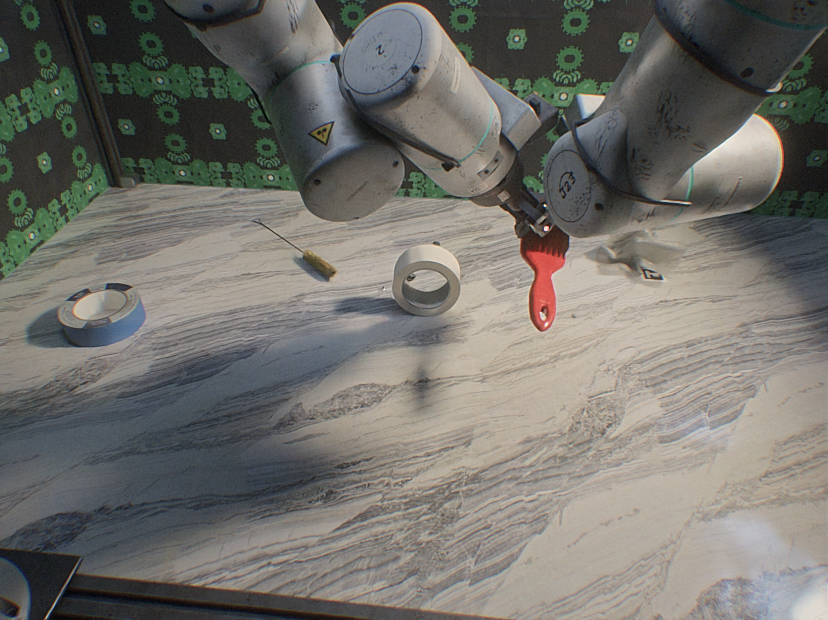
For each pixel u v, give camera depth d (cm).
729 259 113.7
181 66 121.0
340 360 90.1
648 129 45.8
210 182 136.4
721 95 41.7
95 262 111.4
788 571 63.9
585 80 114.6
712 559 64.9
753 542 66.6
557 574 63.4
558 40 110.9
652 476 73.6
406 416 81.2
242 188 136.4
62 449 76.3
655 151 46.6
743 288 106.1
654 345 93.4
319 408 82.3
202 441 77.5
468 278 108.0
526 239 86.2
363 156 51.1
